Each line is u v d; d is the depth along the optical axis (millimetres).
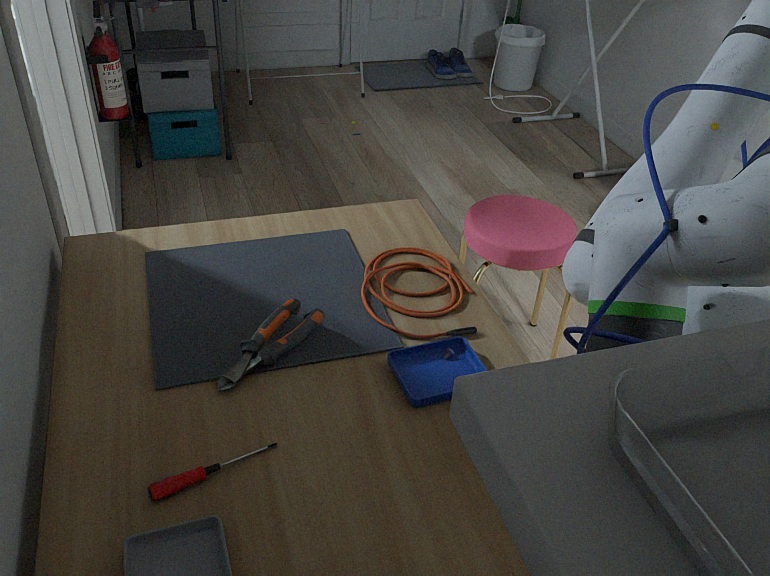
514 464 189
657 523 177
